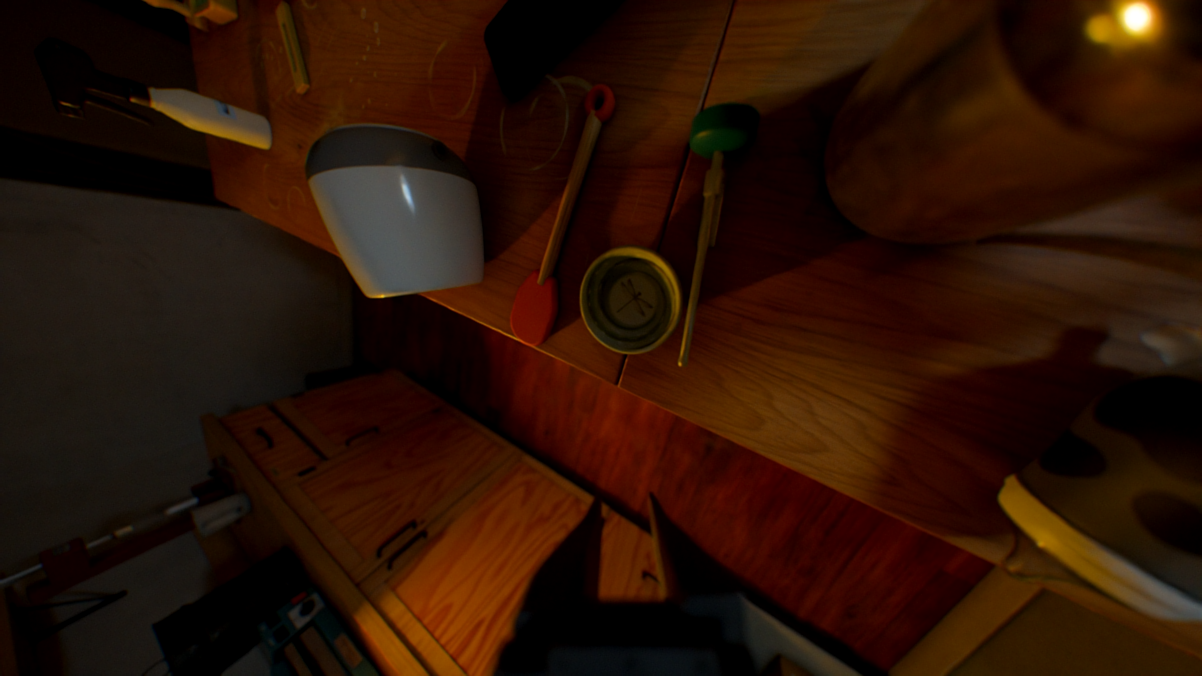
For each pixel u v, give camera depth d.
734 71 0.198
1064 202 0.092
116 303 1.323
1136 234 0.140
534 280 0.290
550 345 0.312
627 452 1.343
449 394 1.870
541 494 1.297
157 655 0.984
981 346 0.170
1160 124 0.061
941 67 0.089
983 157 0.090
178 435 1.632
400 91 0.343
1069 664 0.657
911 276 0.178
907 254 0.177
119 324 1.348
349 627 0.808
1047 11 0.063
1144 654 0.574
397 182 0.214
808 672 1.029
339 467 1.177
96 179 1.592
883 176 0.129
